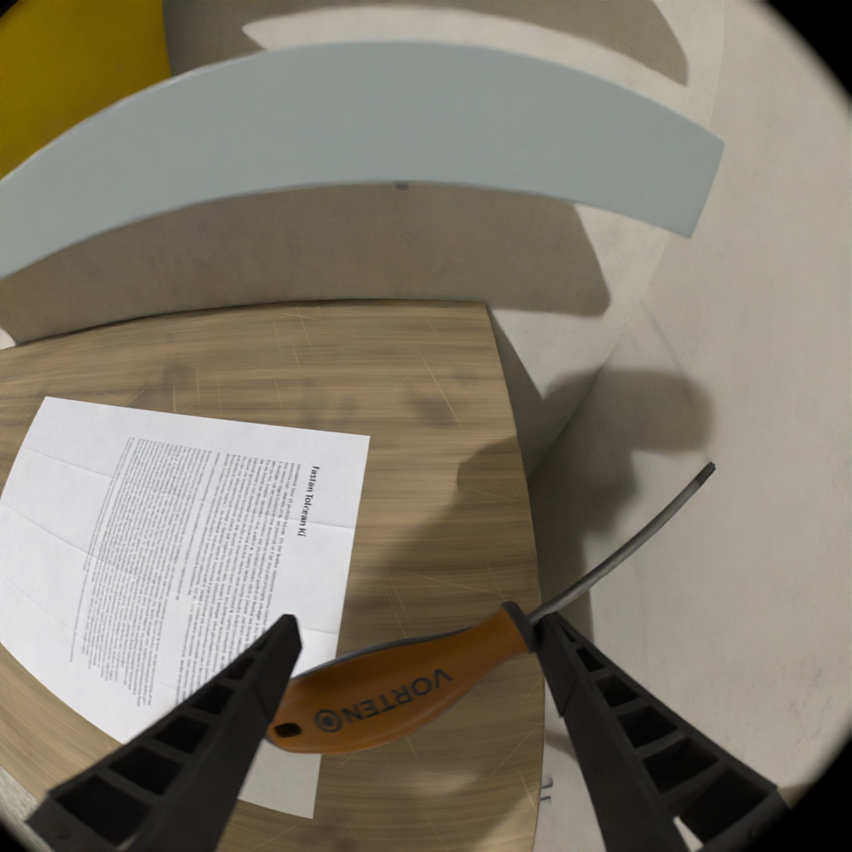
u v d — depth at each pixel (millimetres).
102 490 252
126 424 291
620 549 96
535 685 178
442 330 351
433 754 155
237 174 55
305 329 353
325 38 156
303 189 274
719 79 101
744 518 191
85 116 92
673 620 257
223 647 193
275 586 220
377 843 110
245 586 219
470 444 281
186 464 269
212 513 247
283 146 52
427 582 223
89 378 327
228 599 212
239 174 55
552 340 426
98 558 218
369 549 236
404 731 76
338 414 297
